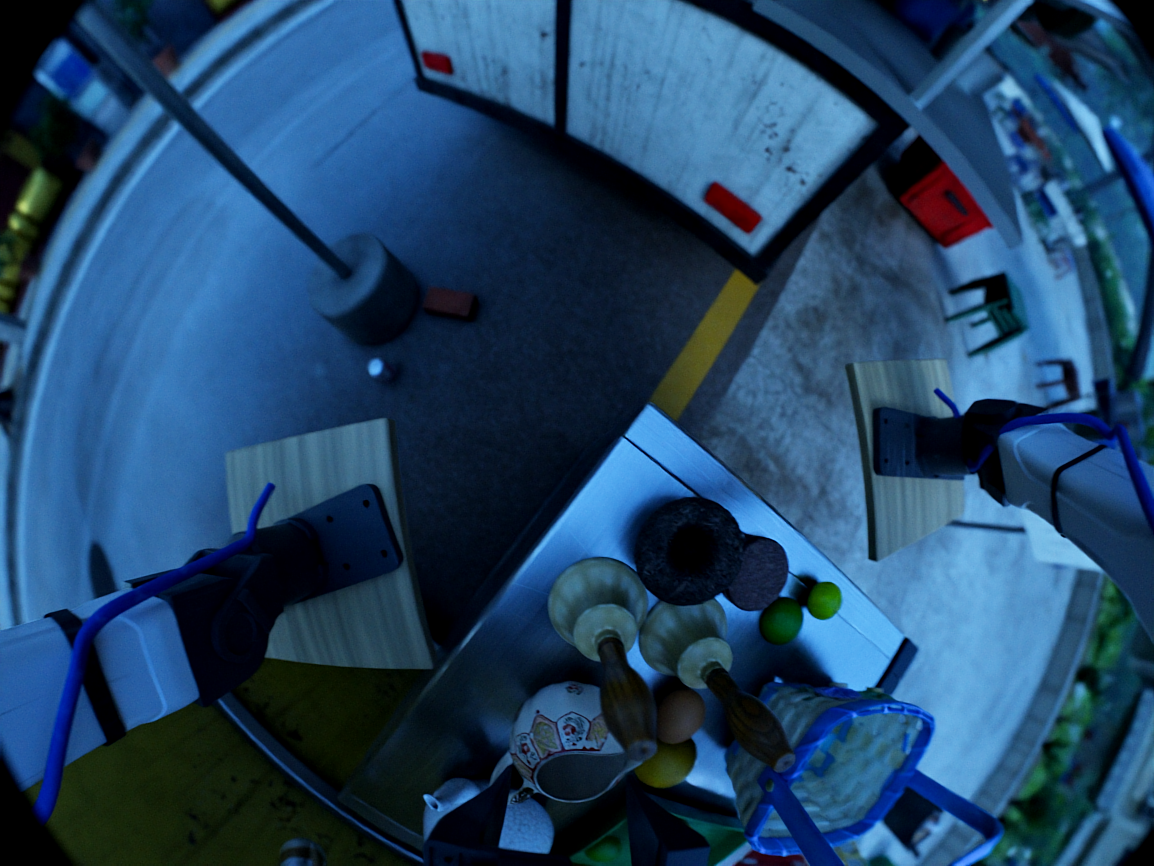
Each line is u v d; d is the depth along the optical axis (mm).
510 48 601
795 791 209
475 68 716
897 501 279
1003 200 271
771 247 782
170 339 963
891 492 279
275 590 147
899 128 313
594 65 571
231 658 98
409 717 232
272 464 223
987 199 275
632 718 113
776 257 799
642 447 272
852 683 277
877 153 385
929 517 284
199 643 85
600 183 1238
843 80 311
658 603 262
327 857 166
